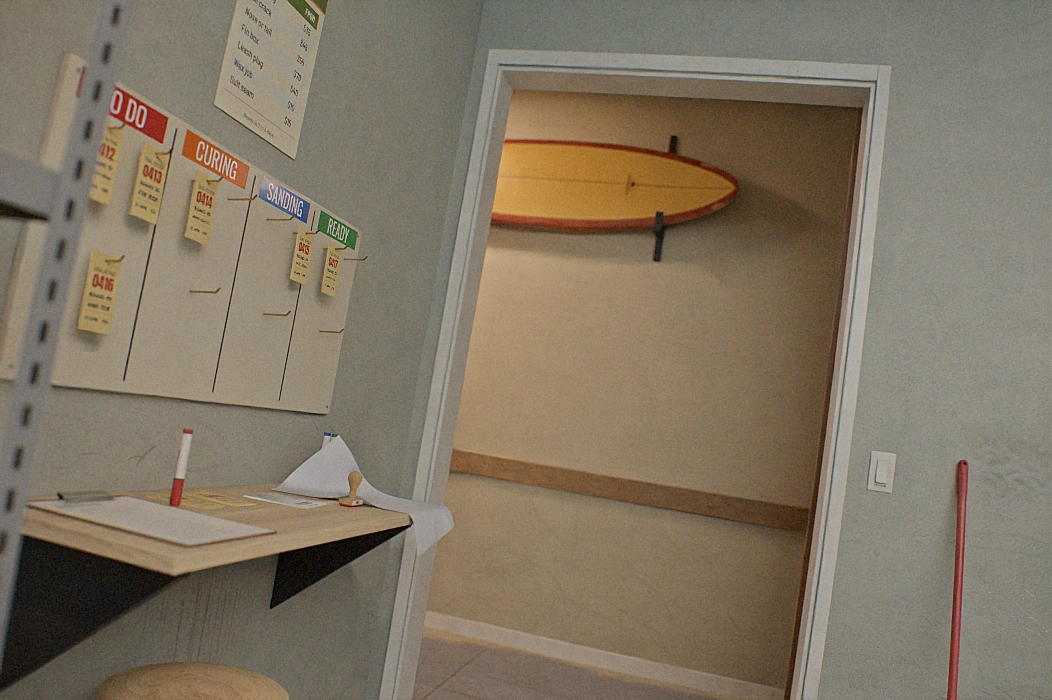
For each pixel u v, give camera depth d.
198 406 1.564
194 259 1.469
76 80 1.152
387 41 2.125
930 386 2.257
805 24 2.484
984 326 2.242
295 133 1.759
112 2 0.703
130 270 1.315
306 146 1.817
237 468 1.719
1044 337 2.198
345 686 2.396
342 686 2.375
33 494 1.197
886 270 2.329
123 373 1.329
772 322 3.989
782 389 3.935
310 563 1.903
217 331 1.563
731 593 3.867
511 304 4.341
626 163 4.202
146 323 1.368
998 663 2.118
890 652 2.191
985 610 2.144
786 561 3.824
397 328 2.438
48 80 1.125
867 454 2.276
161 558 0.986
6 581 0.672
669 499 3.978
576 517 4.102
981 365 2.230
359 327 2.194
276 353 1.778
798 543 3.821
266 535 1.213
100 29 0.695
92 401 1.293
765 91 2.560
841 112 4.039
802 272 3.985
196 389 1.523
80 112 0.688
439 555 4.255
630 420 4.100
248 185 1.597
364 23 1.993
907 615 2.193
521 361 4.285
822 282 3.954
